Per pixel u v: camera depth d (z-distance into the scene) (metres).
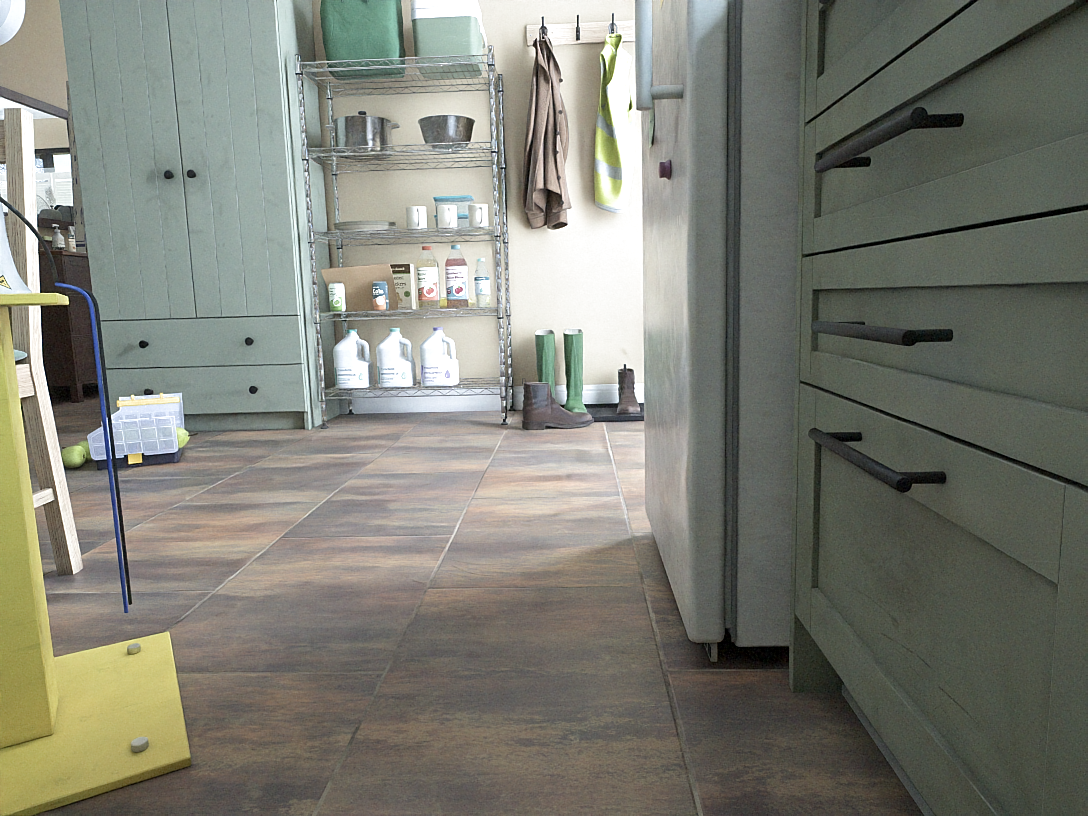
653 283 1.337
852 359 0.735
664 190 1.151
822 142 0.792
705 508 0.978
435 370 3.064
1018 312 0.463
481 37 3.040
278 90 2.839
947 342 0.552
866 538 0.716
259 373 3.002
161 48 2.836
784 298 0.934
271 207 2.904
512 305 3.363
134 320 3.008
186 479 2.233
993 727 0.502
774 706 0.922
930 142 0.571
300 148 3.021
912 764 0.610
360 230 2.938
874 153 0.676
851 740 0.848
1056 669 0.422
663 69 1.129
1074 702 0.407
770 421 0.957
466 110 3.250
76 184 4.283
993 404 0.480
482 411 3.403
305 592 1.331
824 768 0.800
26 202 1.354
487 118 3.250
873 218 0.663
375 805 0.763
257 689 1.000
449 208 2.961
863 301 0.710
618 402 3.284
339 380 3.089
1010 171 0.455
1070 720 0.411
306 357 3.034
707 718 0.901
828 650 0.811
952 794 0.545
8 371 0.846
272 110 2.851
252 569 1.455
